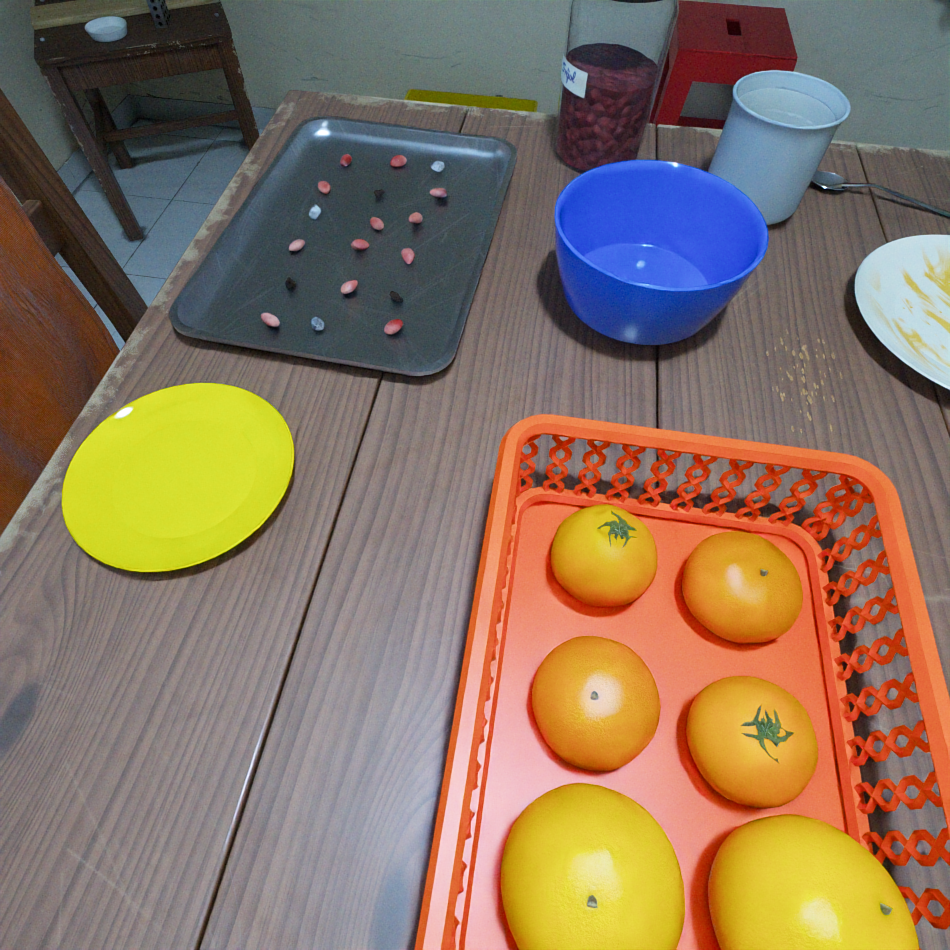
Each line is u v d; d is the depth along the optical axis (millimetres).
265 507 372
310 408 433
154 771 307
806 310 492
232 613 351
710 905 253
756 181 506
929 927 275
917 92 1639
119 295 733
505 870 247
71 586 359
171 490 386
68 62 1334
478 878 280
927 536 382
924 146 1745
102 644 341
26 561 368
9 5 1547
